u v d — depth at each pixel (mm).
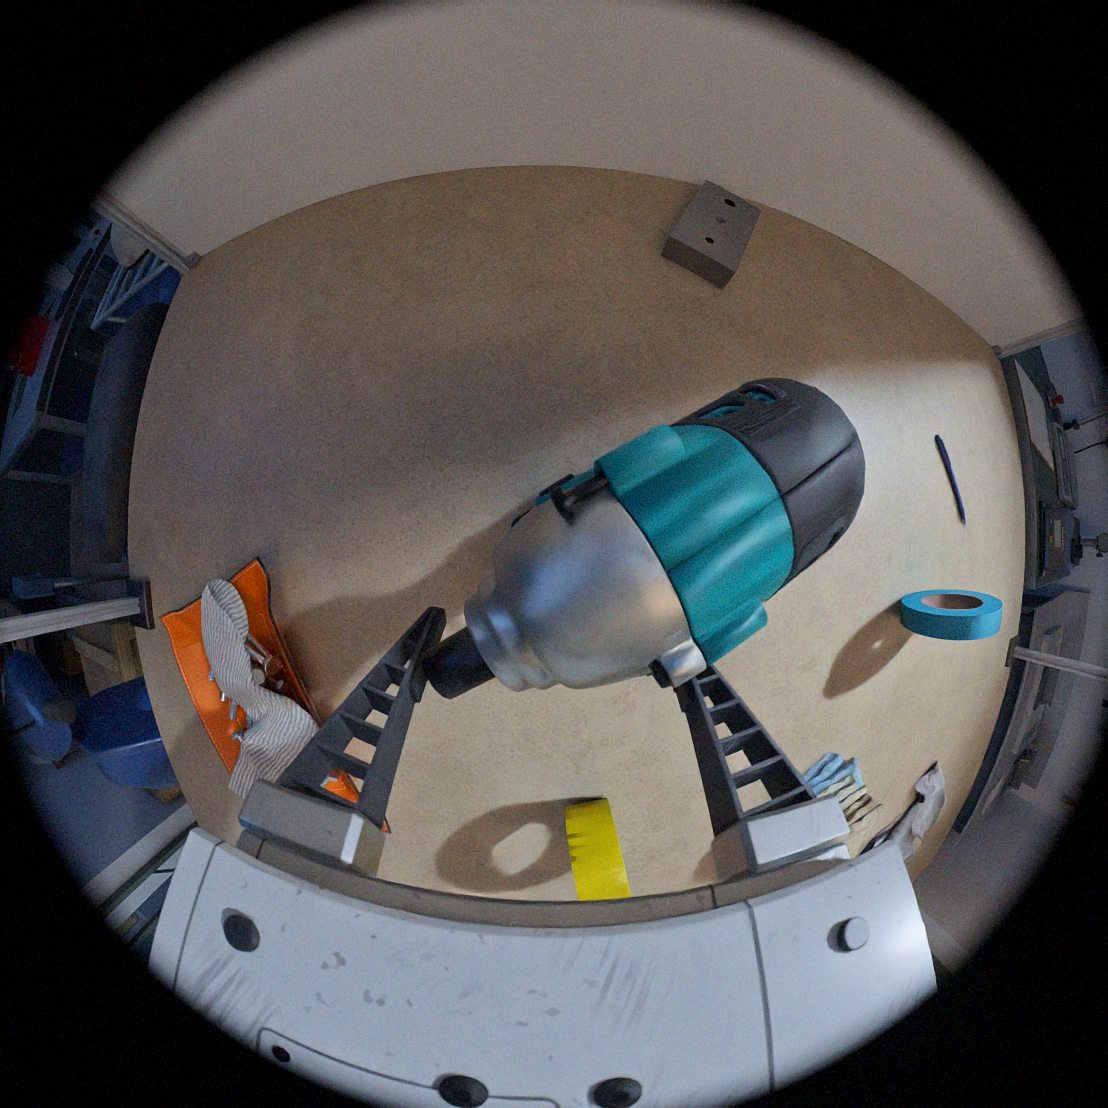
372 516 265
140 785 297
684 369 270
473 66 112
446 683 80
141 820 428
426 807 276
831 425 64
